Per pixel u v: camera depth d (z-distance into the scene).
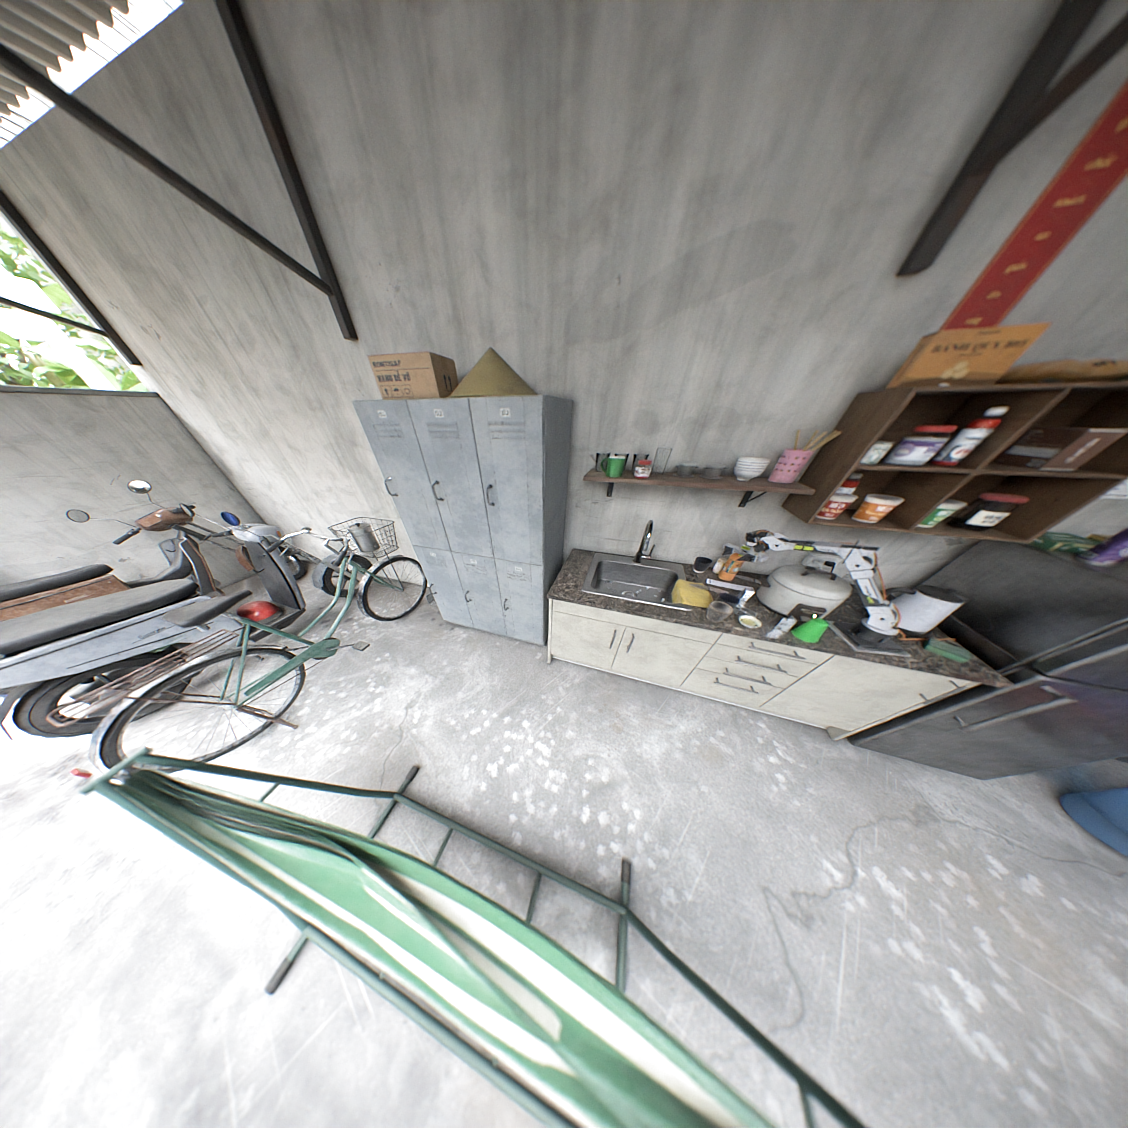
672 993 0.785
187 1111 0.656
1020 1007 0.763
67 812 1.156
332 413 1.672
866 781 1.234
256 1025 0.748
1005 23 0.537
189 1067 0.700
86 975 0.817
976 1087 0.673
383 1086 0.679
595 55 0.688
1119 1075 0.684
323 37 0.799
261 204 1.105
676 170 0.757
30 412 1.660
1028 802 1.163
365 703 1.587
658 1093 0.481
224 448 2.254
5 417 1.599
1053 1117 0.644
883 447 0.848
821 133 0.662
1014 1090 0.670
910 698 1.064
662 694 1.624
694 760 1.313
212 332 1.569
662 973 0.813
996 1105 0.655
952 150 0.628
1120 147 0.573
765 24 0.604
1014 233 0.666
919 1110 0.651
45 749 1.378
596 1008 0.577
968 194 0.632
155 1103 0.664
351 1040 0.729
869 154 0.660
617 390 1.132
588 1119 0.489
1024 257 0.681
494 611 1.809
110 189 1.248
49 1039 0.733
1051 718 0.902
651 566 1.537
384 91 0.827
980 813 1.132
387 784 1.236
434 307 1.147
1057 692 0.819
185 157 1.085
